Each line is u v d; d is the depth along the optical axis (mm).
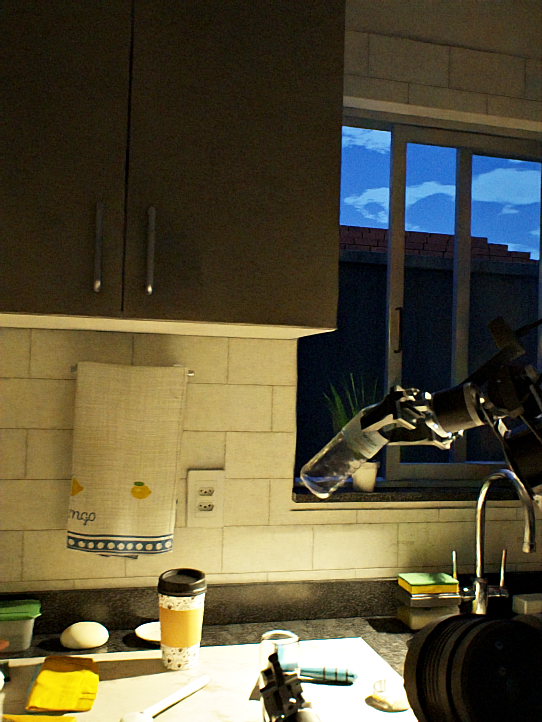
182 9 1146
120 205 1116
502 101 1650
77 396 1341
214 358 1474
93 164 1107
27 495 1380
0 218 1073
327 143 1201
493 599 1533
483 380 890
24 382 1383
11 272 1075
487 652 516
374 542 1552
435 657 545
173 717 1038
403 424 876
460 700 504
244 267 1163
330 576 1526
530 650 527
